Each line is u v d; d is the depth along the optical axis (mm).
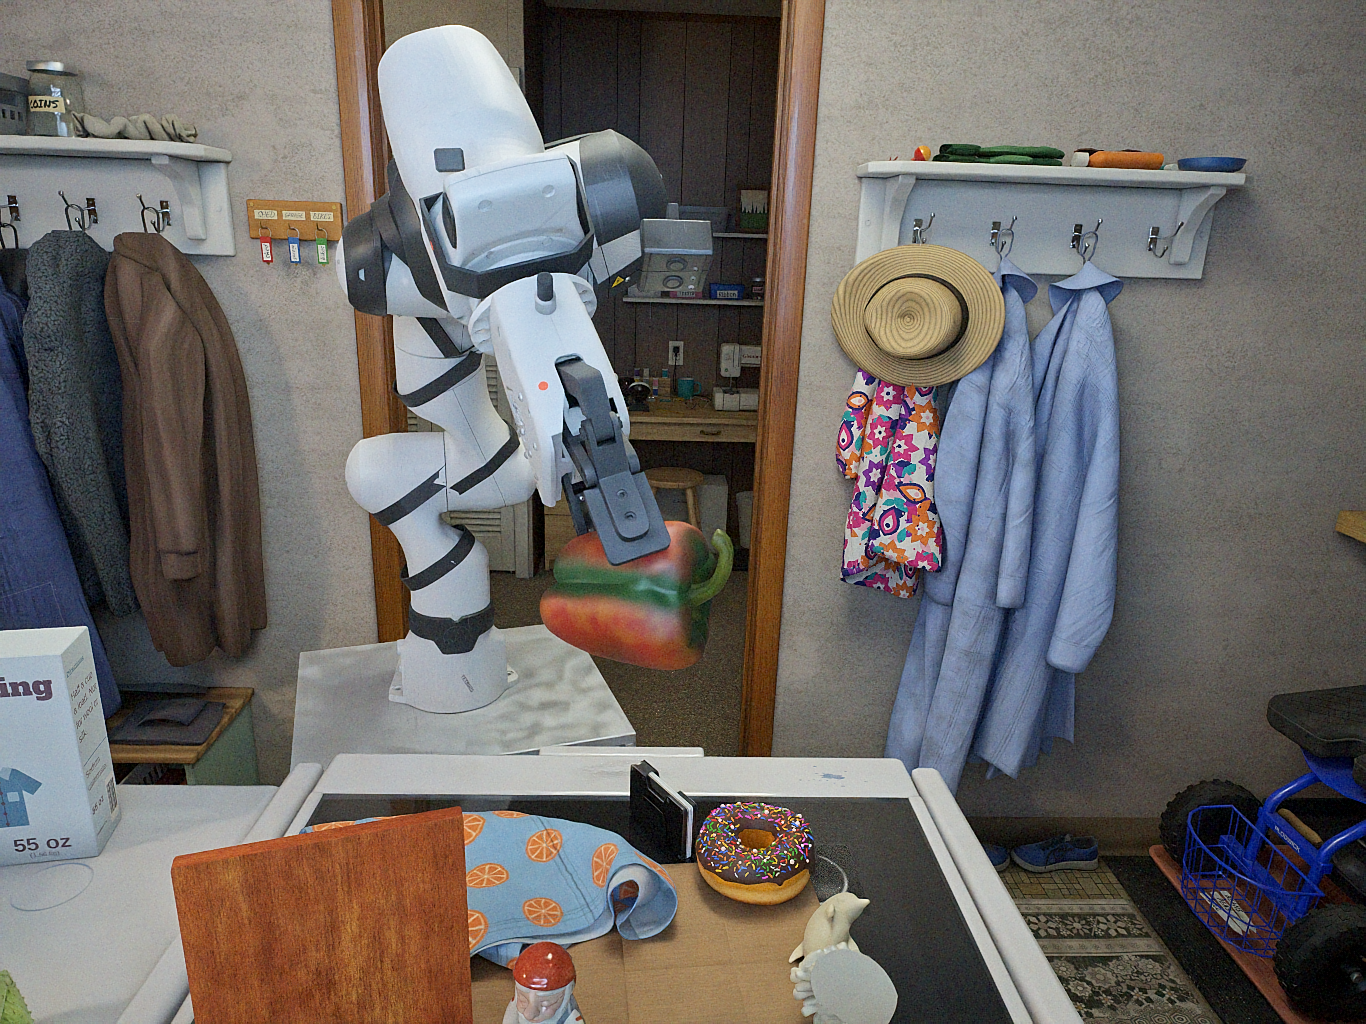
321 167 1774
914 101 1775
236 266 1824
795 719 2181
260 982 511
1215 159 1710
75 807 820
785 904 750
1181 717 2217
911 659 2088
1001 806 2277
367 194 1781
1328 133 1820
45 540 1688
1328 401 1988
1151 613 2129
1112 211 1831
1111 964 1949
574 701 1302
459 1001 562
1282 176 1842
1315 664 2185
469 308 517
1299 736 1973
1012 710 1980
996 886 779
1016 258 1852
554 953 537
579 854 763
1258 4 1744
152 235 1676
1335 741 1911
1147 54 1764
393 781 904
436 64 508
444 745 1180
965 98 1777
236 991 507
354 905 517
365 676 1355
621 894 737
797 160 1788
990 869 801
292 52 1712
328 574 2029
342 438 1937
